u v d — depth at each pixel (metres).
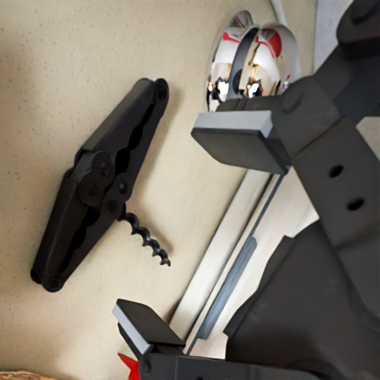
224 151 0.095
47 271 0.137
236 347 0.068
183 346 0.111
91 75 0.124
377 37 0.052
